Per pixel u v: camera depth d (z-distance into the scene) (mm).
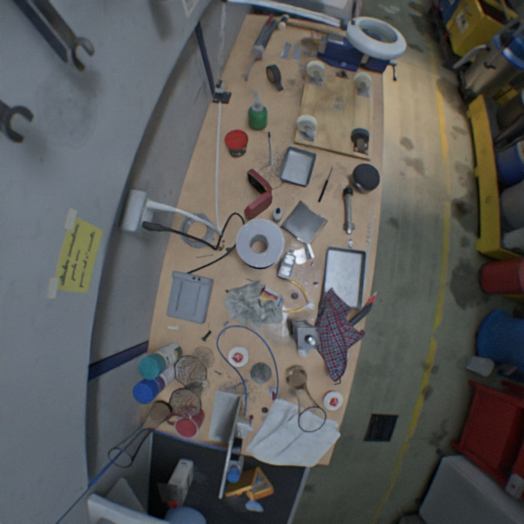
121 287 583
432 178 1773
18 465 213
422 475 1531
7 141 179
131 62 336
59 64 205
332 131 846
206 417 771
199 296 761
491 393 1336
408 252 1713
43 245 274
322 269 819
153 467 865
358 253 819
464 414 1582
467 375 1616
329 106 857
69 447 338
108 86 308
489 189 1569
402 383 1620
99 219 391
